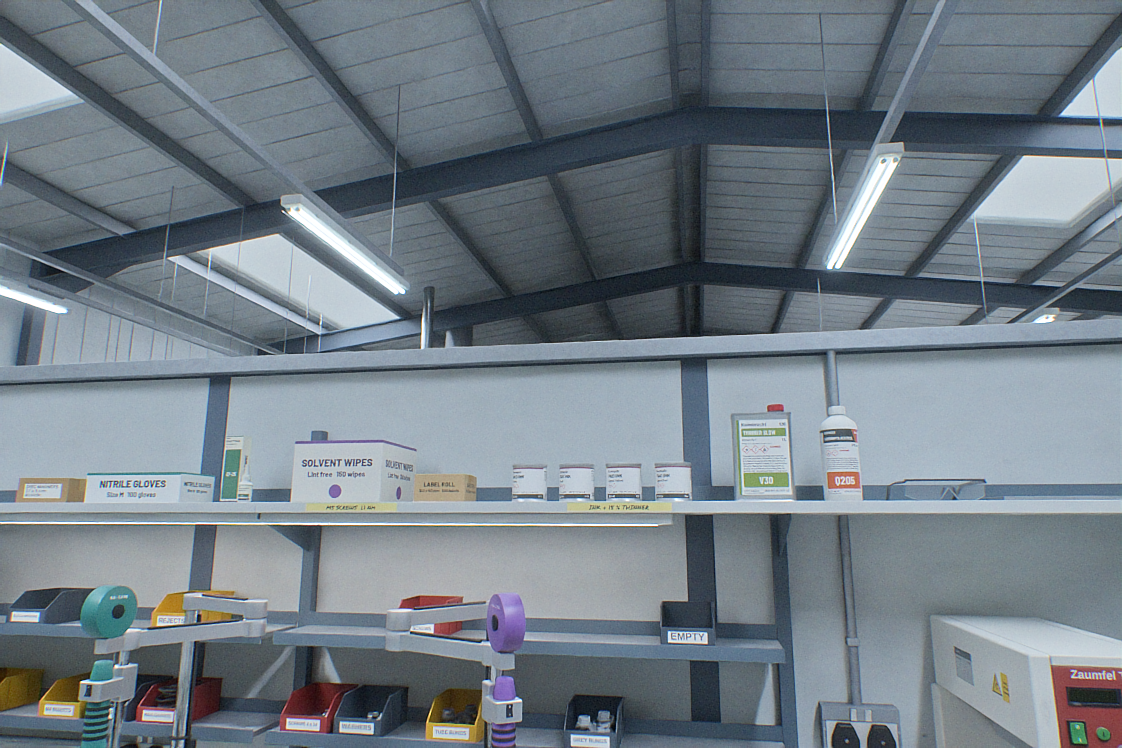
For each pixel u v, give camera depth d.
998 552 1.488
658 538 1.618
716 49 5.619
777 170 7.324
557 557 1.651
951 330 1.555
